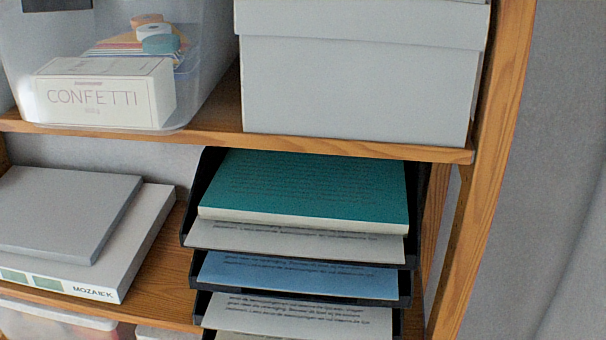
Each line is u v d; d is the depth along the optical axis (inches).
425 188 33.57
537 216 35.33
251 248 20.44
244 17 18.48
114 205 33.73
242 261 23.52
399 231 20.65
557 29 28.44
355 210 21.36
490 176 20.19
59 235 30.70
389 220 20.71
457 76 18.57
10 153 39.37
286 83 19.72
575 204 34.35
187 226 22.13
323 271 22.96
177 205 37.49
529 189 34.31
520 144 32.72
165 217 35.59
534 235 36.19
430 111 19.44
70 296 28.90
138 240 31.63
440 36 17.78
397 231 20.66
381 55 18.62
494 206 20.87
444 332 25.04
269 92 20.01
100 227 31.59
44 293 28.93
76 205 33.60
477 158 19.90
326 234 21.32
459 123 19.50
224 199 22.00
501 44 17.44
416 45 18.23
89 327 30.26
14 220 31.82
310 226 21.64
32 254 29.60
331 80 19.40
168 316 28.01
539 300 39.40
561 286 37.49
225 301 24.66
